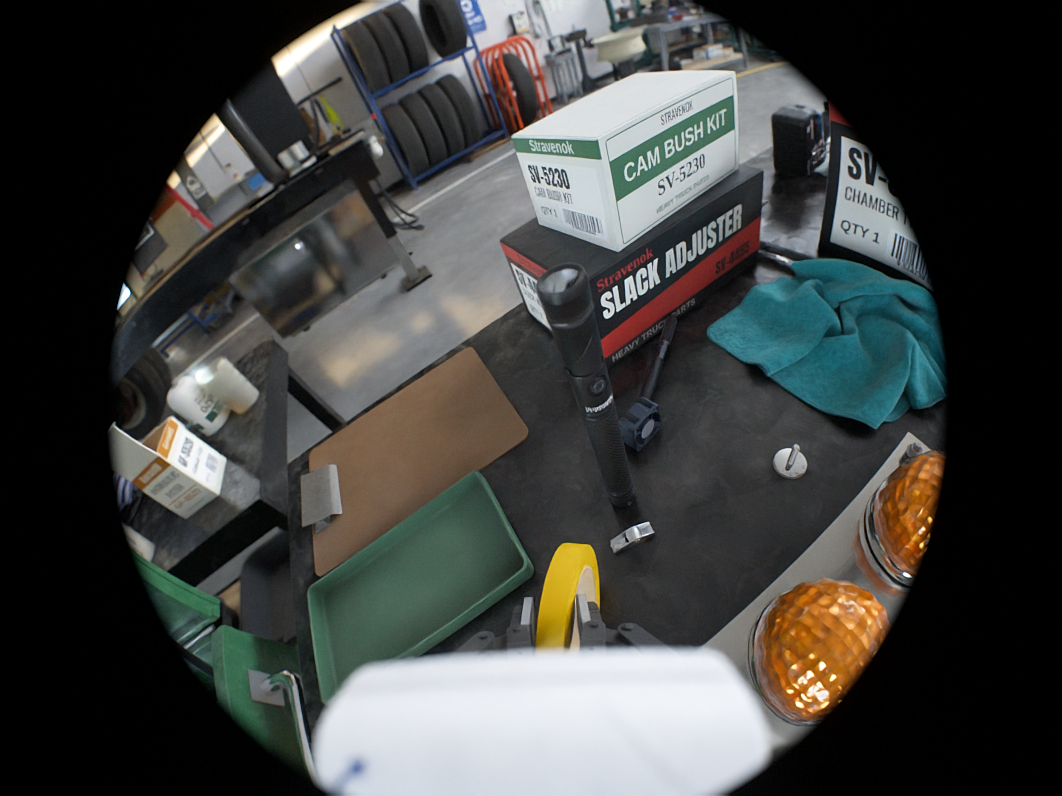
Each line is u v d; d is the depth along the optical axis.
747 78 4.106
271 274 1.986
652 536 0.332
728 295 0.482
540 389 0.493
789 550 0.283
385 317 2.965
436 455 0.479
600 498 0.371
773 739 0.192
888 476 0.238
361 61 3.860
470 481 0.421
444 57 4.659
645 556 0.323
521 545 0.362
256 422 0.833
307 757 0.349
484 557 0.371
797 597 0.199
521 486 0.411
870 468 0.294
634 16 5.704
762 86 3.759
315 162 2.742
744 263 0.492
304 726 0.379
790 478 0.317
